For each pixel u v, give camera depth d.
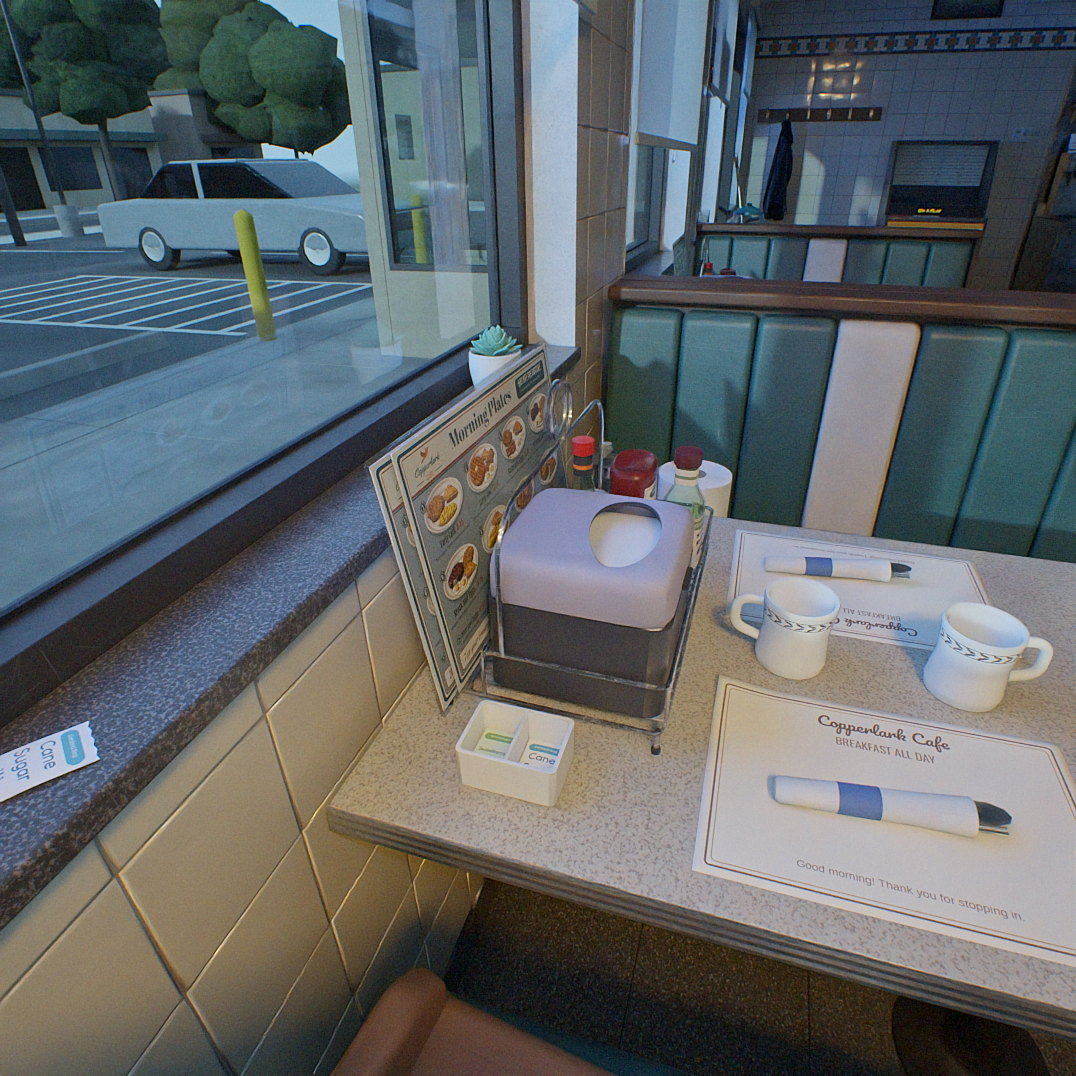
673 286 1.382
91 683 0.472
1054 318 1.180
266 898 0.590
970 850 0.571
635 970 1.190
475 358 1.011
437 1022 0.628
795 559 0.955
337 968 0.736
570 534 0.661
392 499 0.583
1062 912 0.520
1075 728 0.693
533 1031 0.710
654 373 1.455
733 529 1.083
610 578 0.595
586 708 0.732
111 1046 0.439
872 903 0.532
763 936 0.515
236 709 0.519
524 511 0.707
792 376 1.371
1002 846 0.574
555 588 0.614
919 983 0.489
